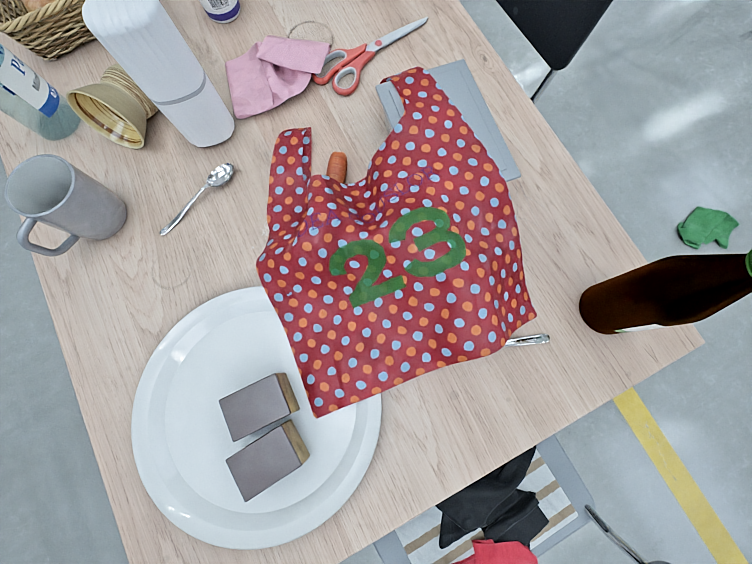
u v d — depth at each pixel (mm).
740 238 1288
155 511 426
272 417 403
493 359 467
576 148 1370
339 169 499
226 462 393
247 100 540
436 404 454
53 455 1121
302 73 542
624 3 1530
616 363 466
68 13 526
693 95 1425
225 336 468
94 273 493
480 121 472
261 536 406
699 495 1097
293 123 547
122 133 534
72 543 1066
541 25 728
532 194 520
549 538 674
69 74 567
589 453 1124
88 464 1116
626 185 1335
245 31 586
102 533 1072
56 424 1142
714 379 1176
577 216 513
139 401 437
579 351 469
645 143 1375
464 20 592
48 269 494
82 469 1112
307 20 592
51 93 497
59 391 1165
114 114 526
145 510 426
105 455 440
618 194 1327
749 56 1468
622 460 1119
